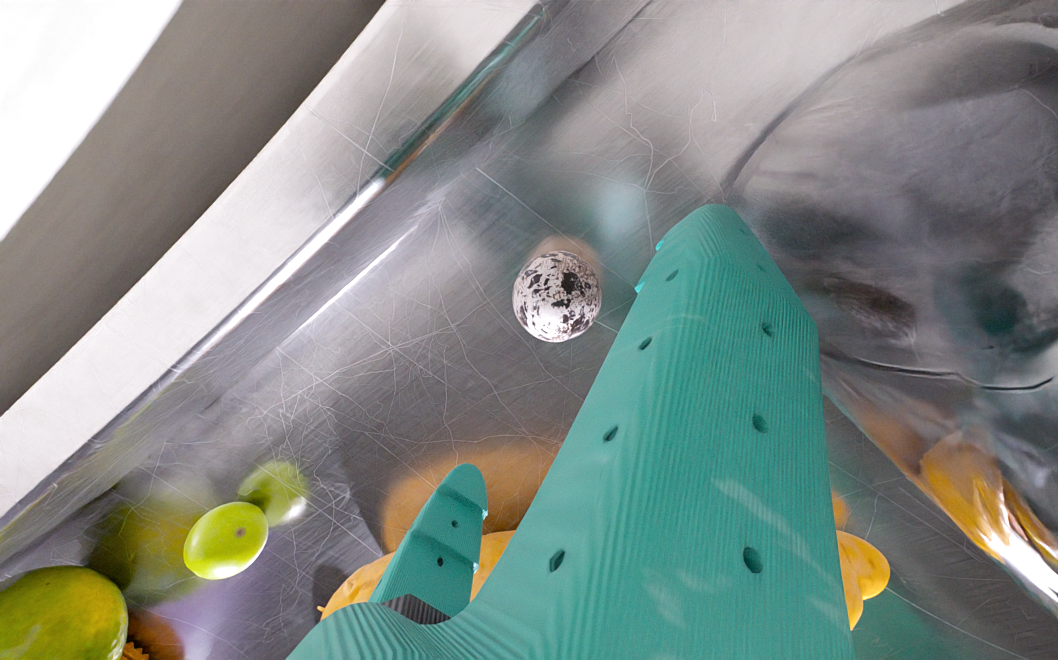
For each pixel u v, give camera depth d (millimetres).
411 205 120
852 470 152
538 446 170
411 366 169
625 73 128
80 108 109
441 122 83
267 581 214
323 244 95
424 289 158
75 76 102
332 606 167
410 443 179
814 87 123
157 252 184
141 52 107
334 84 84
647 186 136
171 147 138
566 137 136
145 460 203
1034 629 158
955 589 158
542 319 119
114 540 220
